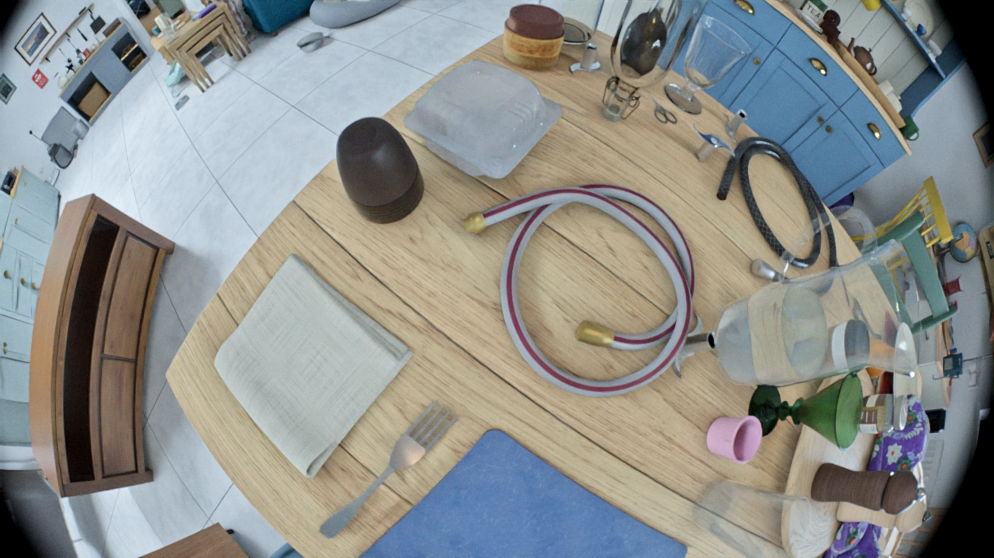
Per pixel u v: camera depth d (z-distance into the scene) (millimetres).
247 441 230
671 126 370
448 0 1788
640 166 342
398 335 274
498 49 415
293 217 313
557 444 242
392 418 249
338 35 1641
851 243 321
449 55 1508
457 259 298
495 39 425
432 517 214
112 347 676
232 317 275
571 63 408
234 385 237
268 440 233
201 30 1177
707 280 294
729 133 373
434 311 282
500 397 257
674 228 298
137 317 848
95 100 1574
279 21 1619
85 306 617
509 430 247
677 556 186
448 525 211
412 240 304
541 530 209
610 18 1134
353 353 262
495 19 1673
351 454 238
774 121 905
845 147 658
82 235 536
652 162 345
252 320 265
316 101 1395
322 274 291
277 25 1632
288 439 220
